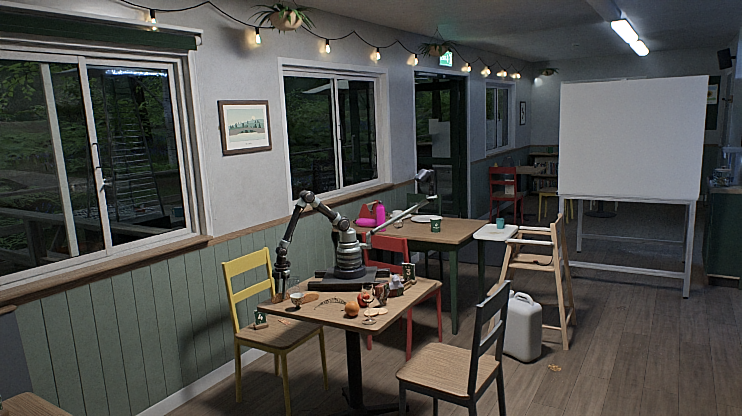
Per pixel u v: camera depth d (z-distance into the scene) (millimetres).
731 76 6726
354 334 2632
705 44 7621
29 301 2257
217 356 3227
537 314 3270
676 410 2743
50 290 2331
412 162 5424
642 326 3784
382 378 3205
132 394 2727
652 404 2807
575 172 4513
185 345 3007
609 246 5927
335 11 3995
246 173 3351
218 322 3217
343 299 2537
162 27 2661
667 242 5243
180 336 2972
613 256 5536
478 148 7168
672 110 4048
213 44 3051
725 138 6953
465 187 6900
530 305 3272
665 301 4235
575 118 4430
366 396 3009
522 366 3278
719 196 4362
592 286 4656
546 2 4001
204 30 2988
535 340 3294
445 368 2398
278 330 2906
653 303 4205
